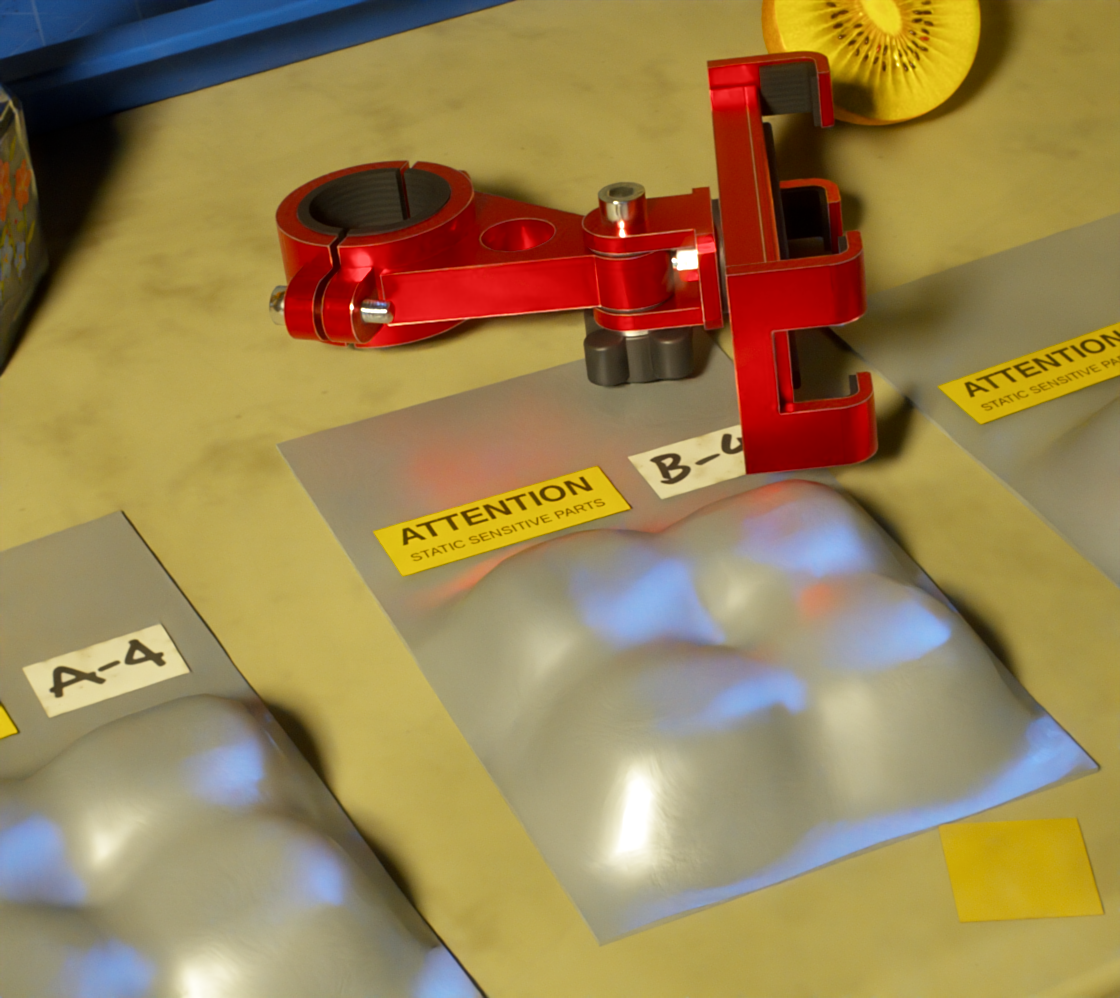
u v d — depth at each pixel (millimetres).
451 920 500
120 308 655
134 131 718
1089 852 510
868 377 580
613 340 615
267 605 570
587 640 530
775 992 486
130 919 477
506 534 583
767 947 494
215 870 481
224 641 561
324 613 567
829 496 561
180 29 696
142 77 715
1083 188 688
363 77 737
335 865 483
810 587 539
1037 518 587
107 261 671
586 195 690
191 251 673
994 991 485
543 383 626
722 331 643
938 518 587
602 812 506
